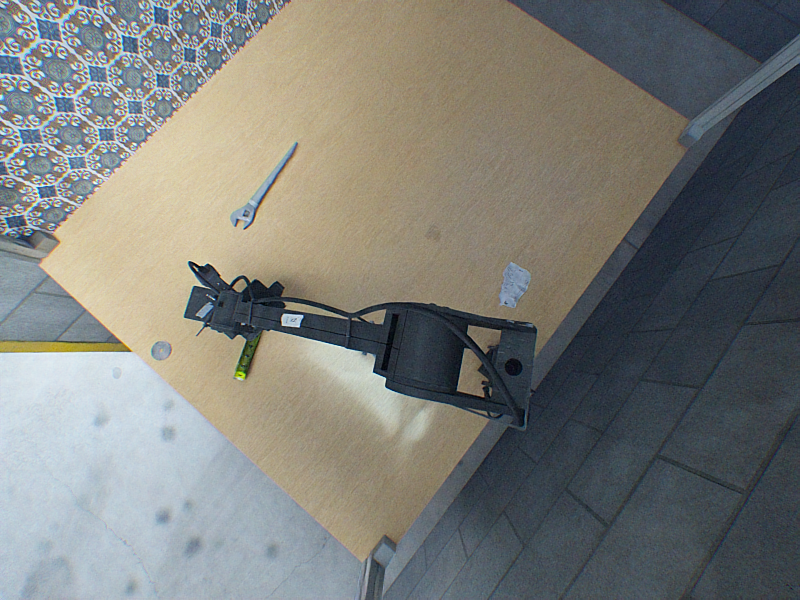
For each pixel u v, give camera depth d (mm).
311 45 935
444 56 930
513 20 949
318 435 768
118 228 848
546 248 840
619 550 657
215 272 632
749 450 581
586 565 696
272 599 1397
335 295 820
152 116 858
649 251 1515
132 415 1516
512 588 824
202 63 873
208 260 834
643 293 1293
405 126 895
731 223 1110
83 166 804
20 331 1047
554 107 904
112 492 1463
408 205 858
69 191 814
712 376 754
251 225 849
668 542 590
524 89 913
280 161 842
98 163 827
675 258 1269
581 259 836
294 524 1444
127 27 703
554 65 925
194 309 565
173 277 827
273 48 933
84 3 629
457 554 1139
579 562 715
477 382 787
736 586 472
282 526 1442
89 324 1246
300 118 898
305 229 848
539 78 919
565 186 867
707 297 956
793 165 1037
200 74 887
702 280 1031
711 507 570
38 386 1536
